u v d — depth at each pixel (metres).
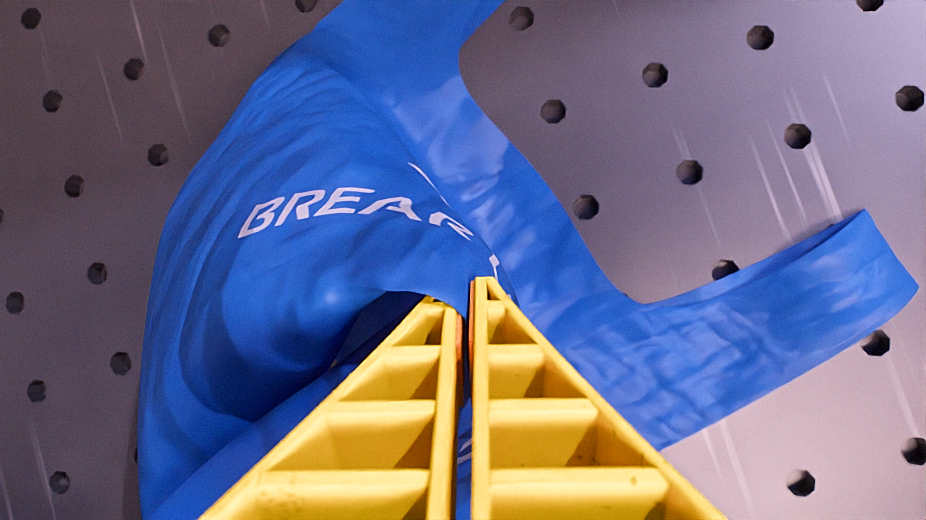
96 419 0.366
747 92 0.326
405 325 0.133
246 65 0.365
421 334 0.139
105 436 0.365
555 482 0.097
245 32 0.366
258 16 0.366
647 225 0.329
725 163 0.326
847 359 0.313
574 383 0.116
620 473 0.098
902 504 0.306
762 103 0.325
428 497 0.095
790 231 0.320
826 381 0.313
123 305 0.368
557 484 0.097
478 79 0.346
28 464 0.370
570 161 0.337
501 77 0.344
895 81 0.317
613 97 0.335
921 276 0.310
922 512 0.304
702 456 0.320
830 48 0.322
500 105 0.344
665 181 0.329
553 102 0.345
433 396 0.131
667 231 0.328
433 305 0.139
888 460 0.308
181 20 0.373
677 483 0.096
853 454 0.310
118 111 0.375
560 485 0.097
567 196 0.336
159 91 0.372
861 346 0.323
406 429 0.113
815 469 0.312
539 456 0.117
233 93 0.365
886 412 0.309
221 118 0.366
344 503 0.100
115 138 0.374
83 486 0.365
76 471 0.366
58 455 0.368
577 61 0.339
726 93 0.328
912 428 0.307
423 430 0.114
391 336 0.130
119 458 0.363
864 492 0.308
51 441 0.369
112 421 0.365
